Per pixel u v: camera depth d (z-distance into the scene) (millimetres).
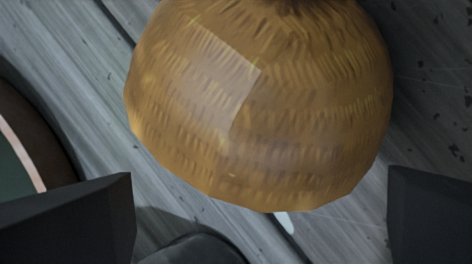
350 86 146
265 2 145
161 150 153
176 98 146
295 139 143
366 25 155
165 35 150
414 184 96
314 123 143
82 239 94
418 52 172
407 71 176
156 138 153
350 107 147
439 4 164
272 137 142
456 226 82
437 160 179
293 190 150
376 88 153
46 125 280
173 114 147
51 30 260
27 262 80
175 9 151
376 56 153
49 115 280
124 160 260
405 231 101
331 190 155
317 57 143
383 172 191
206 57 143
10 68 285
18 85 286
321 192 153
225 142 143
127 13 231
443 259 87
